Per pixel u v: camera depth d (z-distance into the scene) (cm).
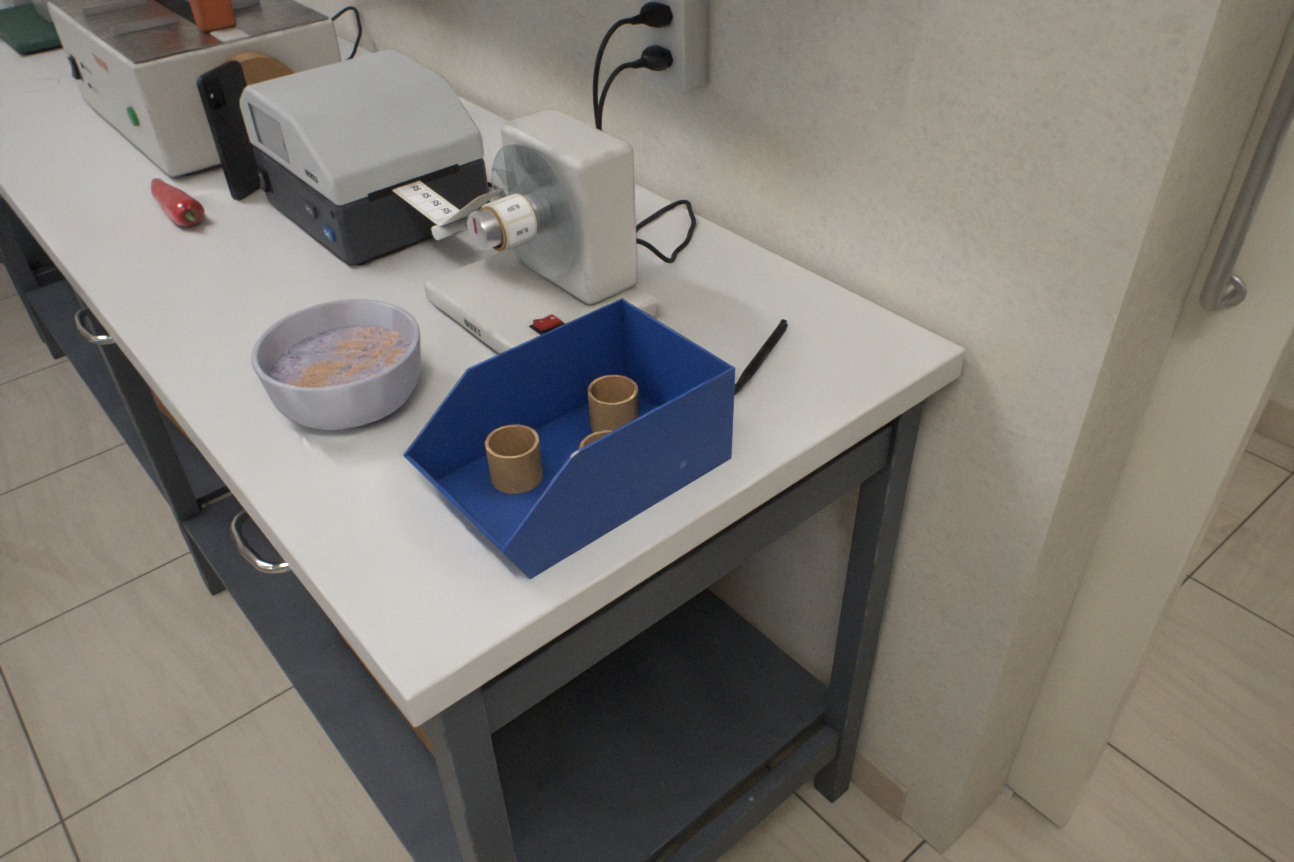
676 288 111.3
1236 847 146.9
